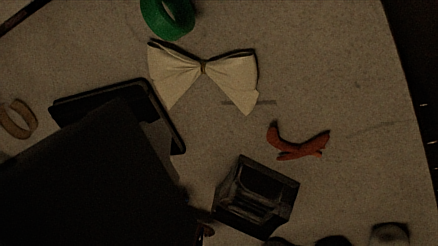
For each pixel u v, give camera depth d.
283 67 0.362
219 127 0.430
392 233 0.454
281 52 0.352
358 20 0.313
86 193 0.086
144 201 0.108
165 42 0.374
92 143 0.097
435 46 1.157
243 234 0.556
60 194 0.078
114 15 0.366
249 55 0.356
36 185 0.072
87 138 0.095
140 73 0.406
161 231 0.109
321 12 0.317
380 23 0.310
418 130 0.369
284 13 0.326
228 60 0.355
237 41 0.355
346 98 0.367
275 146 0.414
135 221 0.099
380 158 0.404
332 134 0.399
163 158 0.134
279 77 0.370
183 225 0.123
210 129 0.435
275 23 0.334
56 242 0.071
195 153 0.467
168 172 0.133
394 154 0.396
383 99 0.357
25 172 0.071
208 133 0.440
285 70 0.363
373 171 0.419
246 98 0.392
